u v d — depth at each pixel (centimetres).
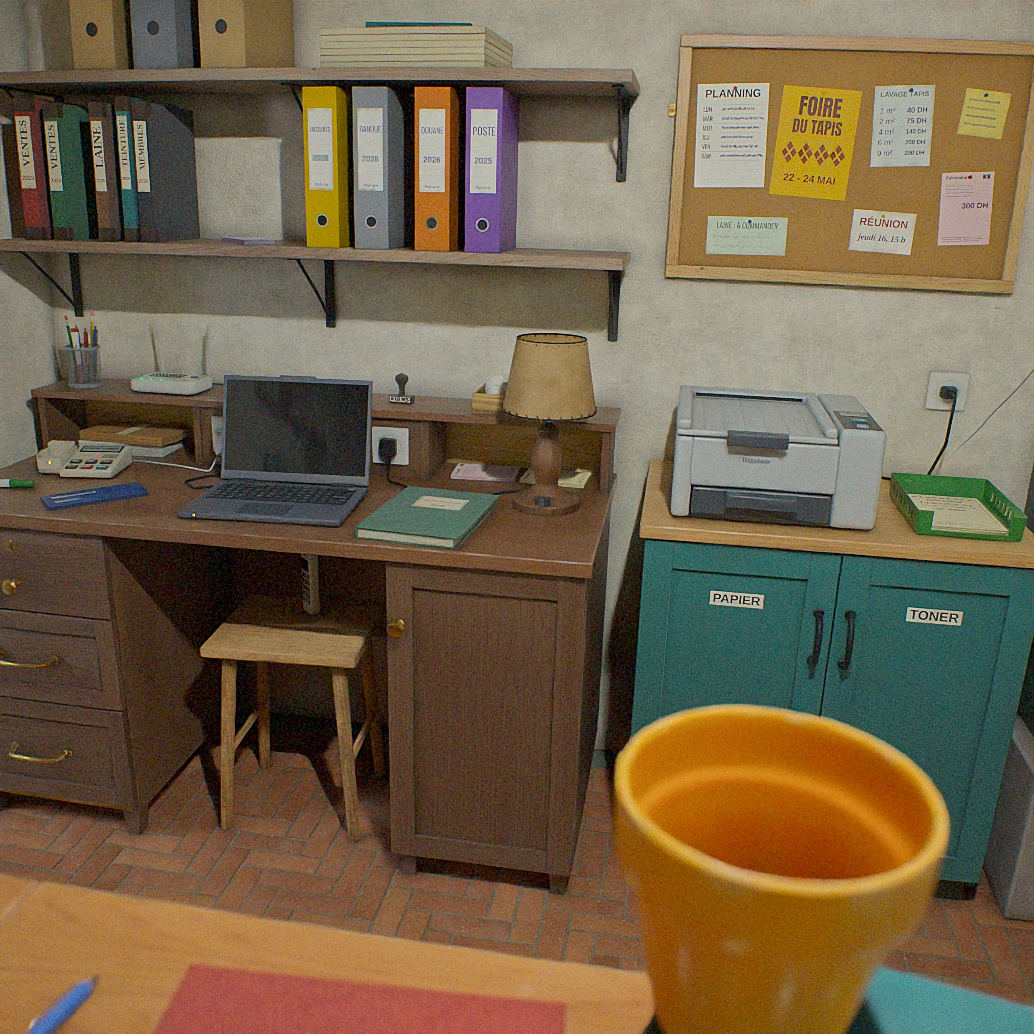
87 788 212.6
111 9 196.1
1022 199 200.1
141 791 214.4
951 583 178.6
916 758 191.0
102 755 210.0
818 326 216.9
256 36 198.2
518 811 196.4
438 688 190.9
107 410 249.9
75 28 198.6
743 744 49.6
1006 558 174.5
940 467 221.7
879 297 212.9
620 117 197.4
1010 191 200.8
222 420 226.9
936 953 188.9
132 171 207.7
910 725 189.1
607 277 221.4
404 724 193.7
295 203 228.2
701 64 203.6
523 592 180.8
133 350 246.4
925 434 220.1
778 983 39.1
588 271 221.7
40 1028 54.2
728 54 202.1
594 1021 57.4
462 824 199.6
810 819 48.7
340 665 204.2
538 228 220.6
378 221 200.0
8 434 233.4
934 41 194.0
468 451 237.0
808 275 211.9
